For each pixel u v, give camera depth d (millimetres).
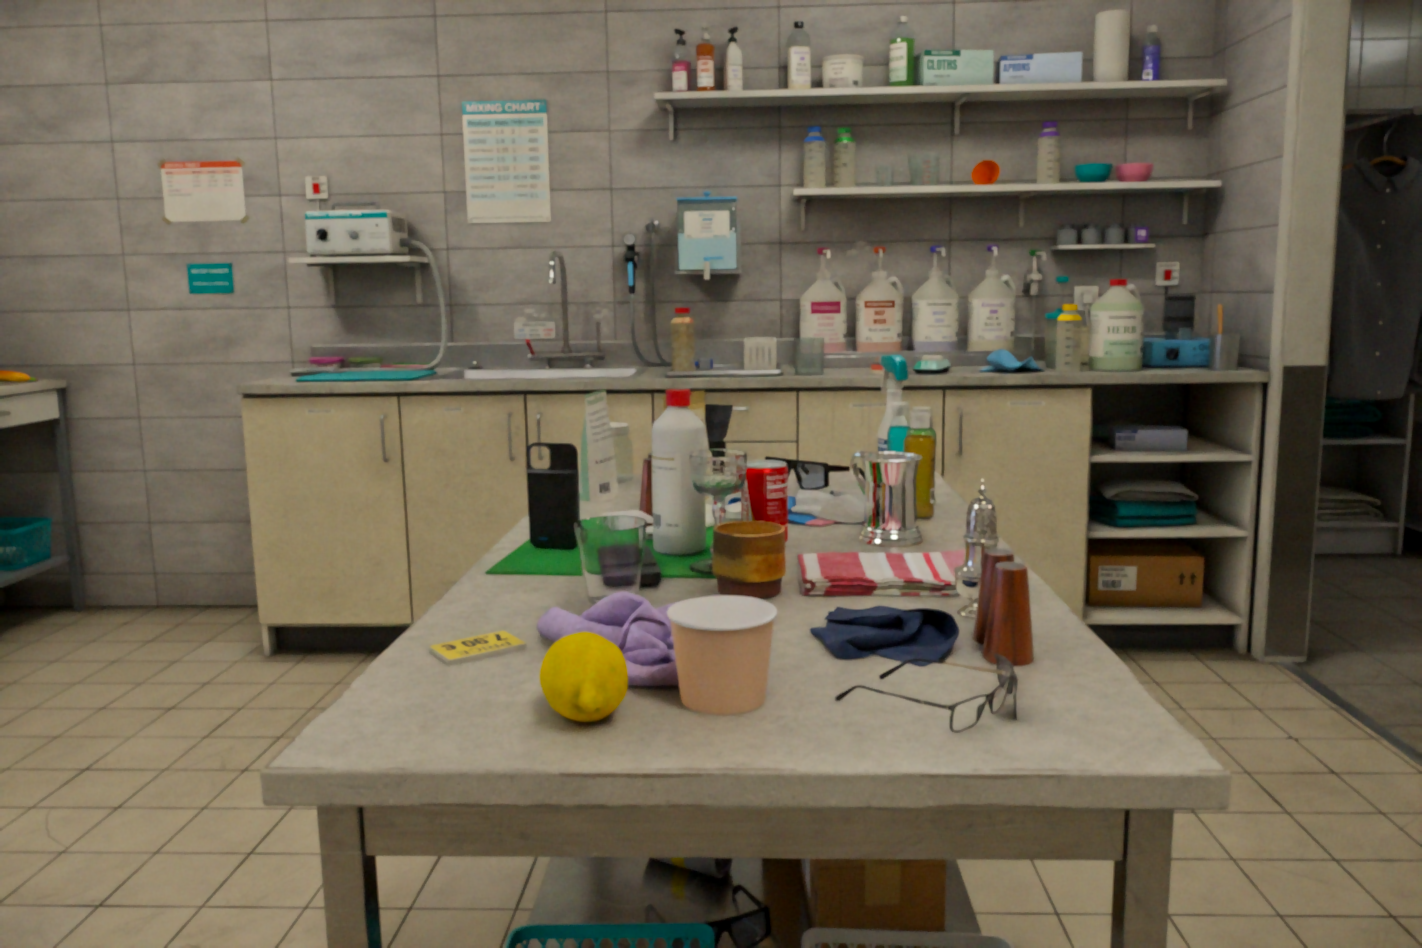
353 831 898
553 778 851
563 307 3906
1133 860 874
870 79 3813
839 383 3366
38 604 4244
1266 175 3365
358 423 3467
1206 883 2158
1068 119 3808
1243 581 3464
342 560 3541
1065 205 3854
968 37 3779
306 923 2069
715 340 3957
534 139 3887
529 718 955
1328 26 3111
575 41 3833
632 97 3855
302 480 3504
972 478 3416
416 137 3907
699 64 3671
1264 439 3394
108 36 3895
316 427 3475
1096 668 1058
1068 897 2117
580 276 3961
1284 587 3368
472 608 1293
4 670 3519
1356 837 2328
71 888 2206
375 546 3529
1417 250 3446
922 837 886
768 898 1691
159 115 3931
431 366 3798
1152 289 3887
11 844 2389
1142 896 879
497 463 3469
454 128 3897
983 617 1130
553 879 1755
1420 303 3455
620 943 1580
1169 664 3405
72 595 4169
